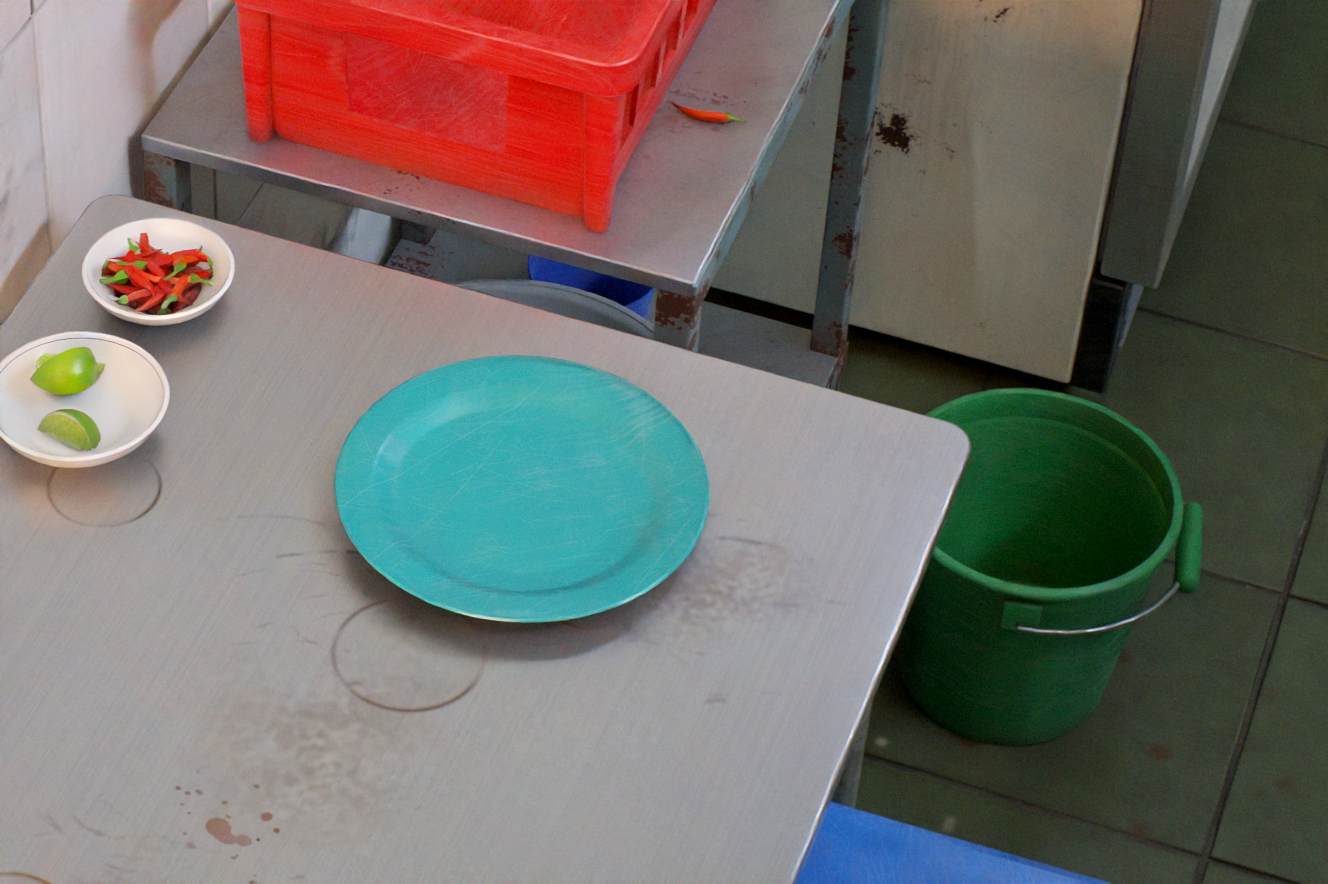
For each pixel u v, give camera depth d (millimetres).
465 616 1934
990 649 2607
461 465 2012
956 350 2964
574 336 2098
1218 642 2768
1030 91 2751
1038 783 2668
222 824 1830
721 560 1958
